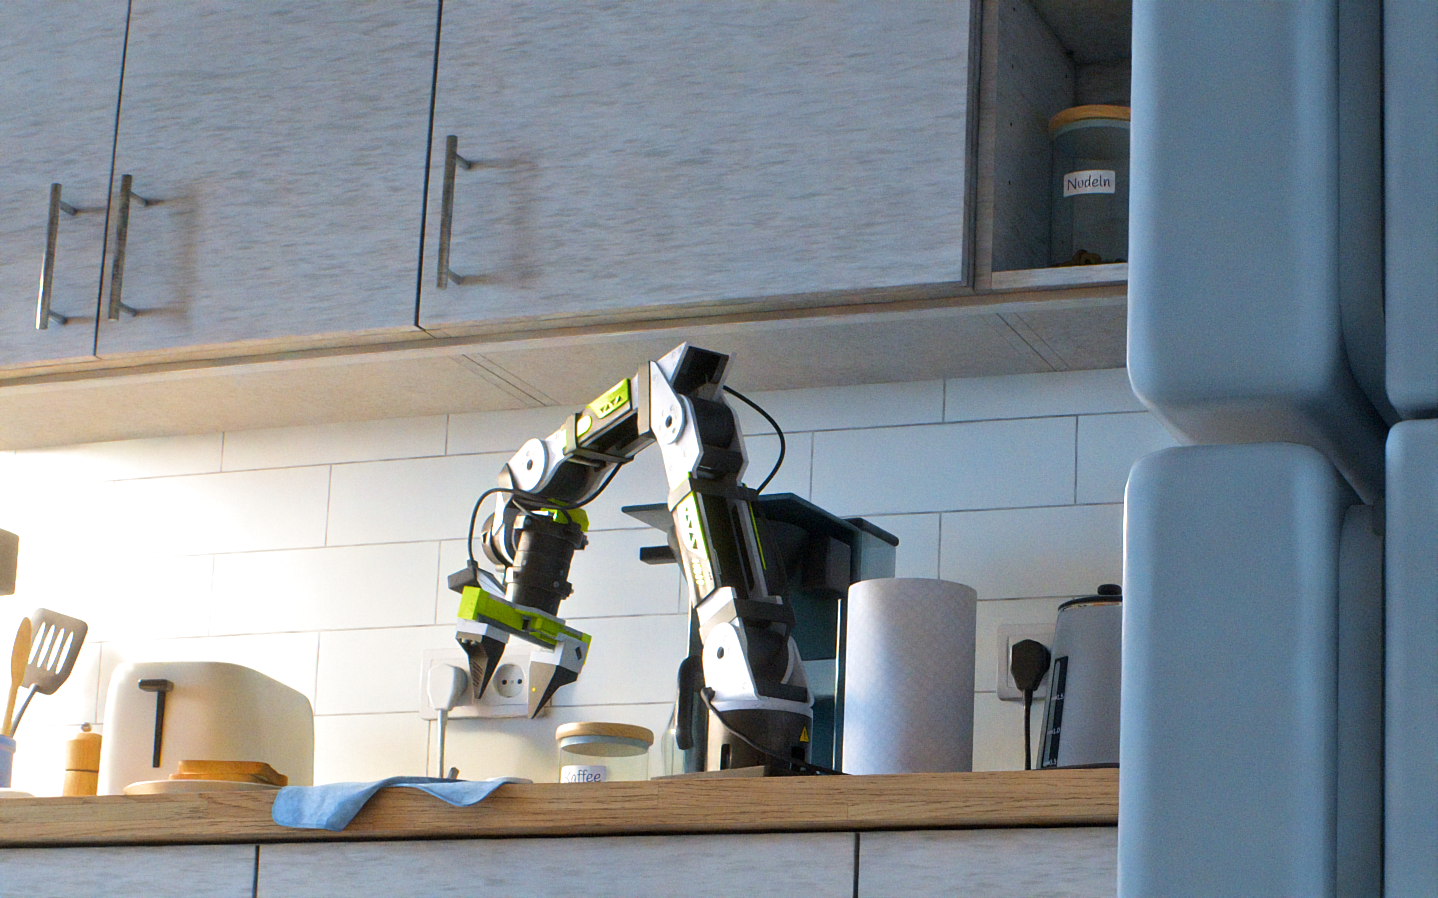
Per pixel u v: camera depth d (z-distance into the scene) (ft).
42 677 12.131
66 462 12.380
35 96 11.421
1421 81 2.429
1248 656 2.401
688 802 9.150
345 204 10.929
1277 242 2.444
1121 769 2.433
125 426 12.104
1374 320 2.463
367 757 11.764
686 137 10.567
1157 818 2.402
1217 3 2.489
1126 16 10.850
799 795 9.051
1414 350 2.399
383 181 10.897
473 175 10.791
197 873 9.751
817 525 10.472
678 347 9.964
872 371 11.232
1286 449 2.427
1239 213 2.457
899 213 10.290
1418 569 2.372
